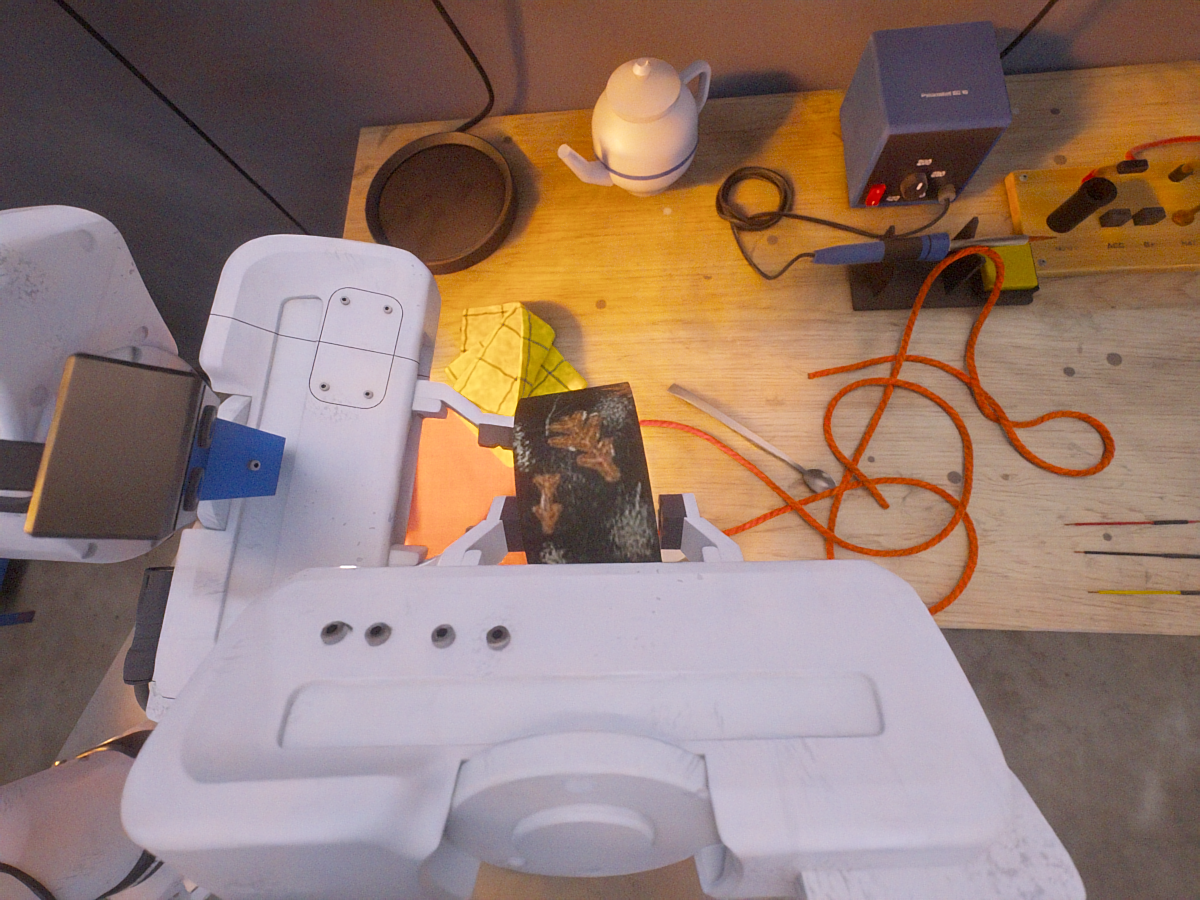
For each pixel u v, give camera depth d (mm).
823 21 477
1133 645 1108
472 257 517
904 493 431
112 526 104
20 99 574
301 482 181
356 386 189
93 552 169
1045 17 471
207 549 172
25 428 141
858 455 436
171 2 468
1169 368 432
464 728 106
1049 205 466
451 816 96
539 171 551
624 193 532
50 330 143
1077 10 465
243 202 745
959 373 444
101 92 564
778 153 524
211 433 131
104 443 104
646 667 116
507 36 496
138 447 107
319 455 184
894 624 126
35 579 1431
